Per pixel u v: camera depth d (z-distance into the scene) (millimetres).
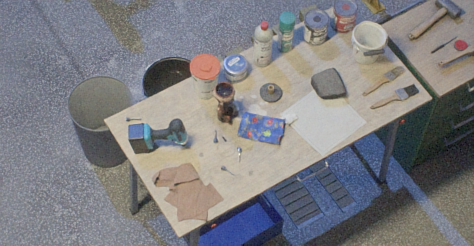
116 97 4479
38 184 4511
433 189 4547
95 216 4430
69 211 4440
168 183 3620
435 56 4072
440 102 4075
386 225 4441
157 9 5080
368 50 3839
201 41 4976
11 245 4343
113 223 4413
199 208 3569
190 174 3615
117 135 3735
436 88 3985
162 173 3634
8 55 4899
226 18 5059
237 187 3627
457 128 4470
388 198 4516
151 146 3650
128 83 4826
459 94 4130
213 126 3767
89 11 5062
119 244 4358
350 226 4434
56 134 4658
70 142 4636
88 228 4397
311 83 3865
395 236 4412
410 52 4080
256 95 3849
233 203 3590
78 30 4994
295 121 3787
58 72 4851
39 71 4852
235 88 3865
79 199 4474
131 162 3673
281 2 5125
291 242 4384
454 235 4422
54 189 4499
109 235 4381
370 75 3915
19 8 5062
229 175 3653
